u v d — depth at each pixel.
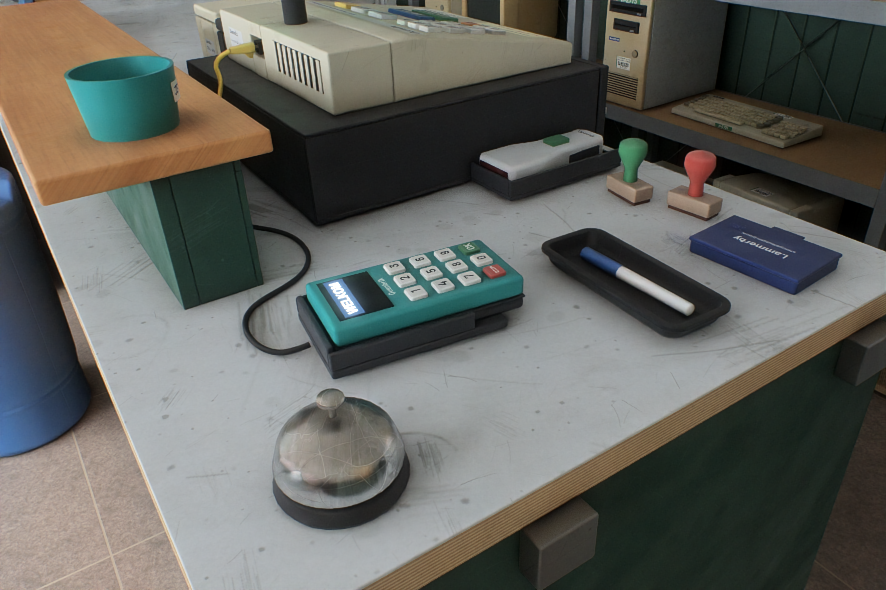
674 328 0.555
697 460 0.567
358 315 0.545
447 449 0.479
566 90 0.882
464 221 0.774
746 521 0.683
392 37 0.779
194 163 0.570
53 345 1.787
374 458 0.421
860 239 2.175
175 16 1.894
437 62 0.805
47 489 1.716
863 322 0.625
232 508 0.442
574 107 0.901
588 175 0.854
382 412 0.452
